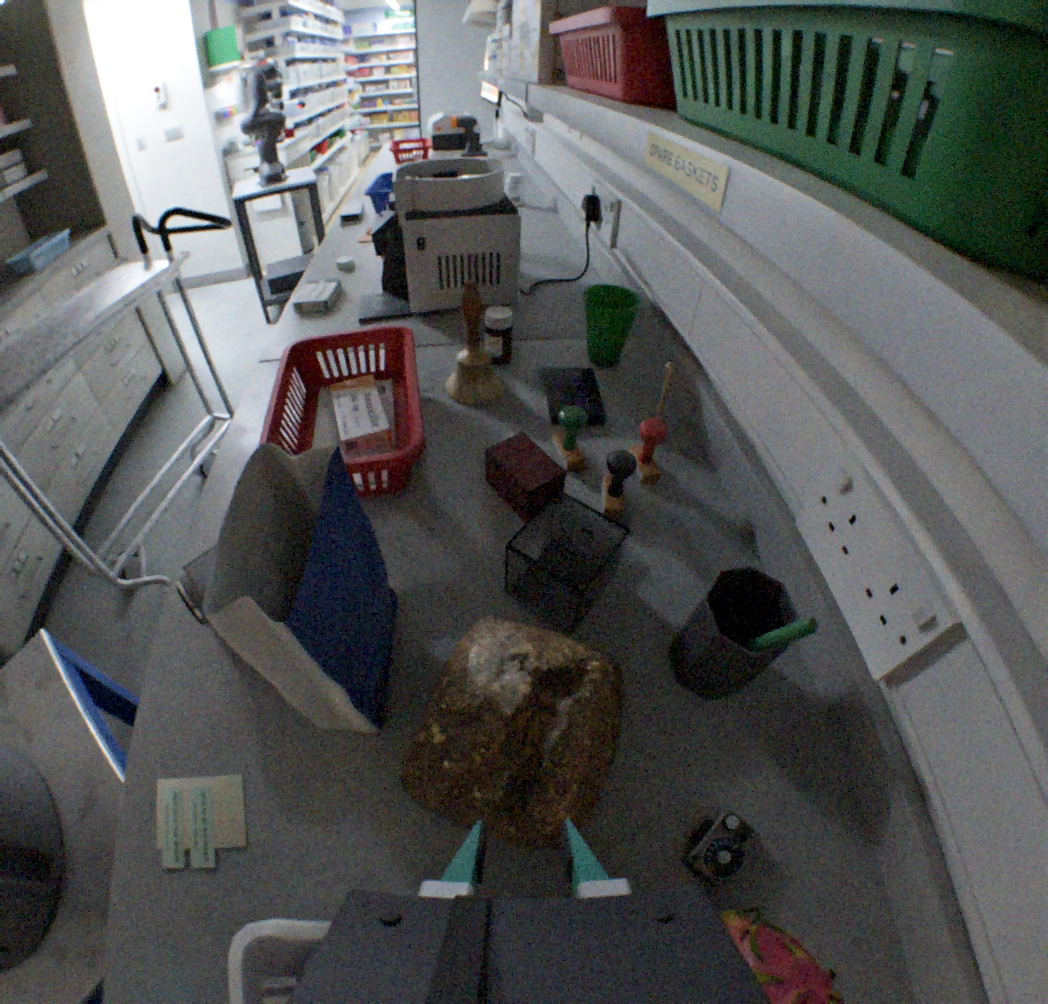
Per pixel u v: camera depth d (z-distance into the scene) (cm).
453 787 27.9
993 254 9.4
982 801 17.1
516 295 81.7
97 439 162.0
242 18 236.6
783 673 39.2
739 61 16.0
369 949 8.8
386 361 66.9
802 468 37.0
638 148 22.0
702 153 16.2
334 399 60.5
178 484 139.1
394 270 84.8
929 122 18.1
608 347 68.5
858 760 31.2
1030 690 16.5
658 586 46.0
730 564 47.7
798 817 30.2
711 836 28.6
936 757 21.4
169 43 185.9
